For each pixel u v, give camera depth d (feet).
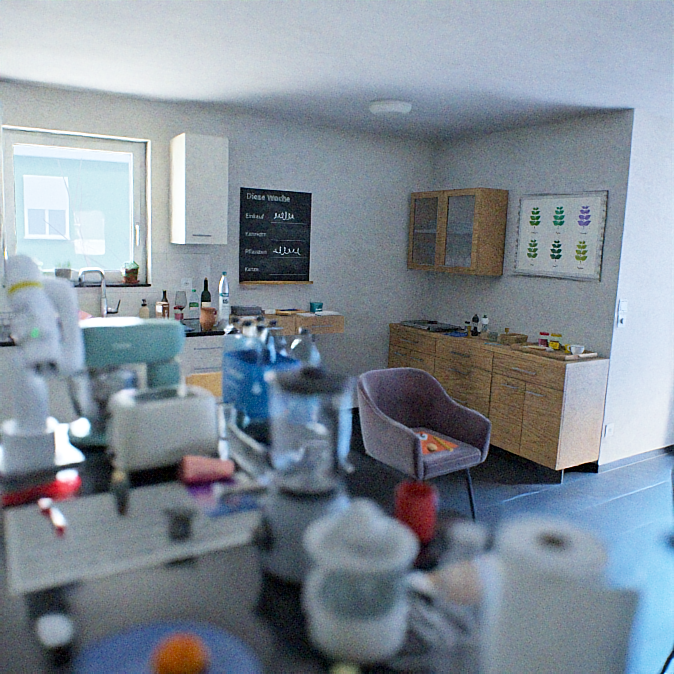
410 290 17.626
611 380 12.959
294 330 14.413
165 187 13.541
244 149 14.365
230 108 13.649
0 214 12.321
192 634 2.846
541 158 14.104
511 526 2.352
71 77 11.193
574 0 6.922
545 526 2.359
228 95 12.396
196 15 7.896
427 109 13.062
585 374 12.432
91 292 13.034
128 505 4.303
